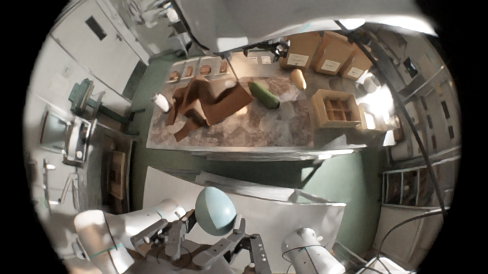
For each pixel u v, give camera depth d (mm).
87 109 746
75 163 540
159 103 410
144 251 59
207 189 168
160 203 436
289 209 414
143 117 1512
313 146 395
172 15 842
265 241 383
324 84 461
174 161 1292
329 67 429
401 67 471
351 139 385
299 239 328
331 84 459
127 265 85
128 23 926
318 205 403
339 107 408
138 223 215
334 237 344
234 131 430
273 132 418
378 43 692
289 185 1135
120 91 1317
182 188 467
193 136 438
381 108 372
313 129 411
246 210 428
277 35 82
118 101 1317
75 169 525
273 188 1017
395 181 754
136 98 1652
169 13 800
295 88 460
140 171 1288
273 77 482
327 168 1137
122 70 1252
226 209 143
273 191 999
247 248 99
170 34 1420
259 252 79
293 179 1147
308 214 398
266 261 67
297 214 404
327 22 67
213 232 126
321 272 136
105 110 1021
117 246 105
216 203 144
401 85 529
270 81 477
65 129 378
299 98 447
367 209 902
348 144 382
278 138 412
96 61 692
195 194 457
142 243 67
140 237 70
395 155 829
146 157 1334
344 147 381
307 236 330
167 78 542
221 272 56
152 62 1900
